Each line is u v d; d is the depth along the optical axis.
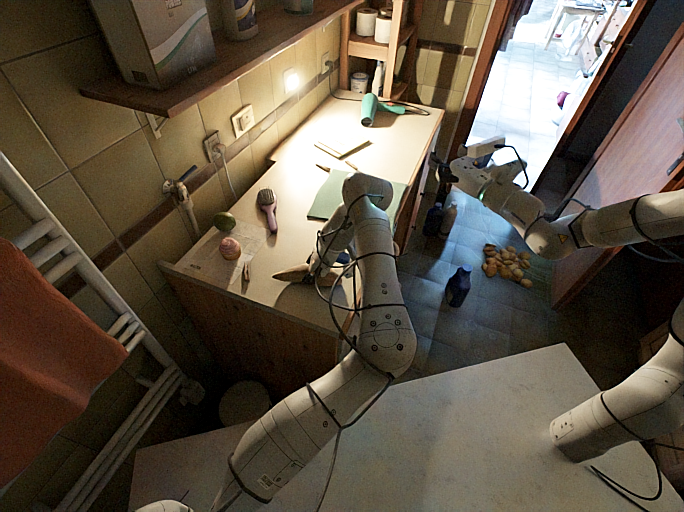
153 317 1.050
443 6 1.854
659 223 0.469
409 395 0.864
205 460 0.753
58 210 0.692
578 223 0.623
